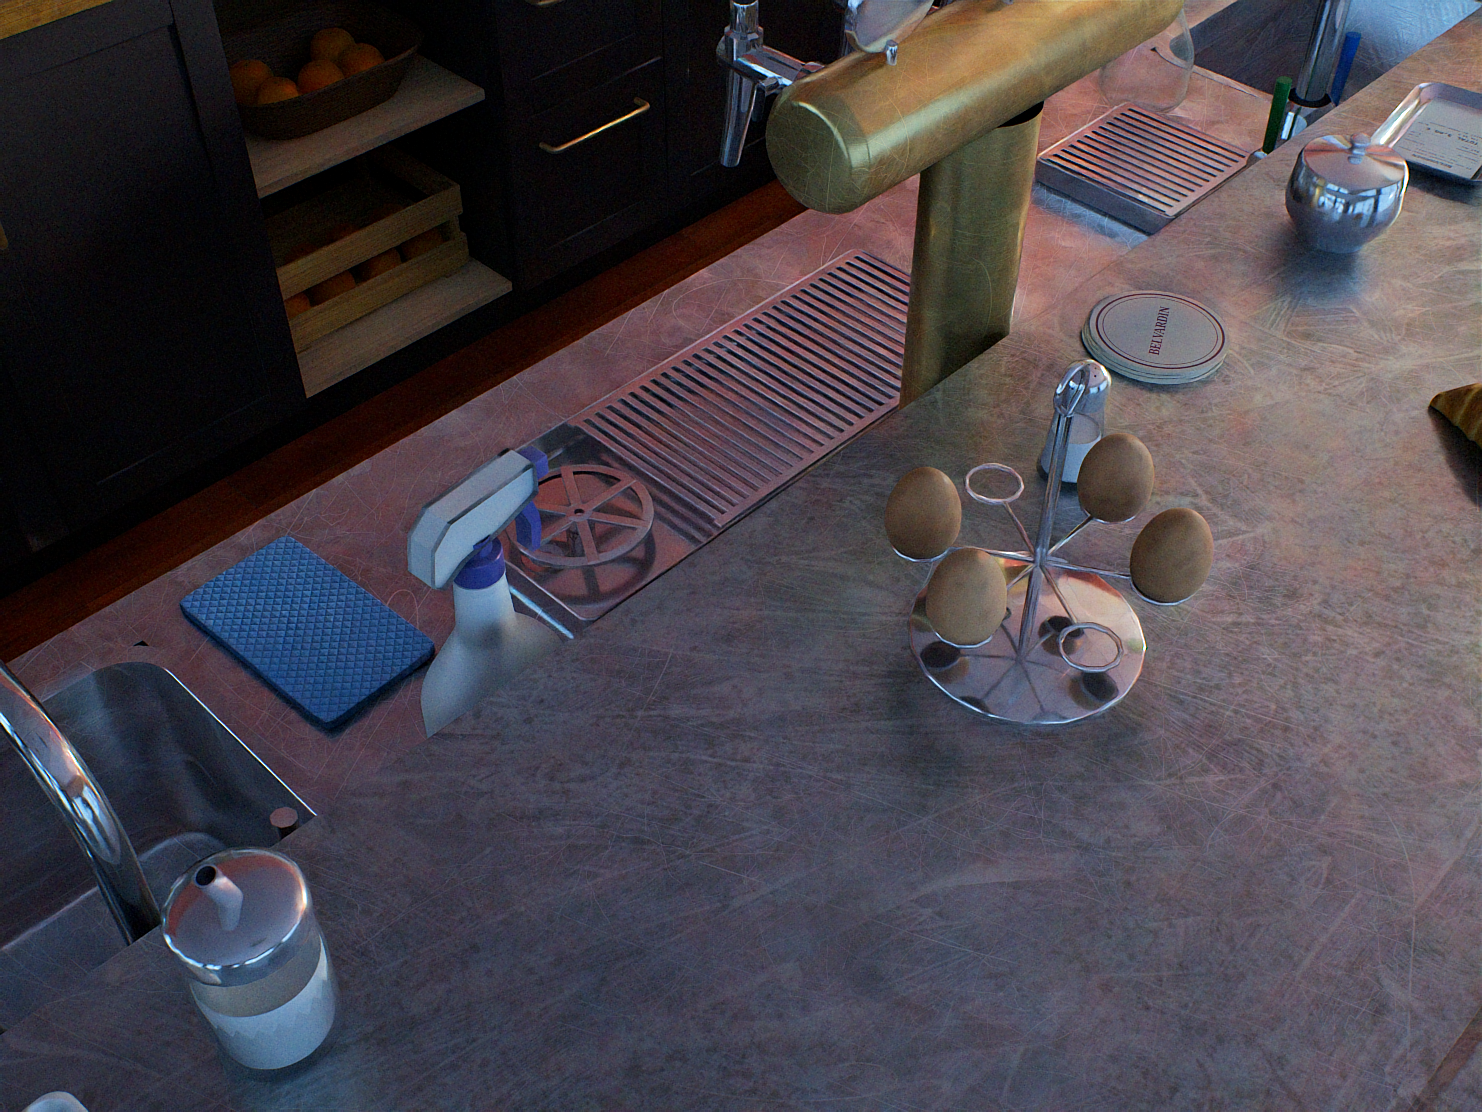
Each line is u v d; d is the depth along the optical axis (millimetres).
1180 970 775
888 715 890
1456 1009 761
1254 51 2053
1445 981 772
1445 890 810
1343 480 1038
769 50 1020
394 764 863
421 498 1285
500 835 829
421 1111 720
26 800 1157
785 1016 756
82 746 1171
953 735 880
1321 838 832
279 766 1086
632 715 889
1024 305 1485
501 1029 749
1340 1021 756
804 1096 727
